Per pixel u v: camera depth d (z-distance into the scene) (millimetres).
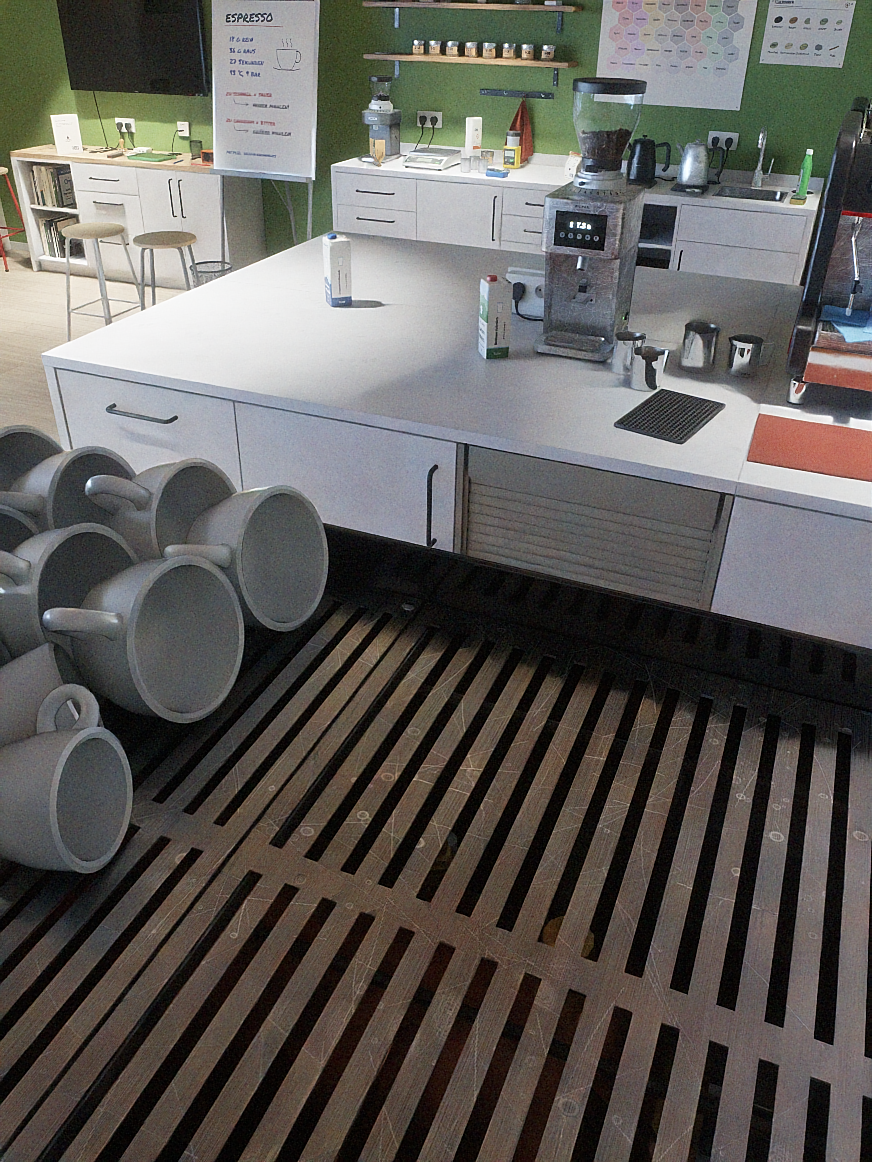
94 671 451
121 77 5917
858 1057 337
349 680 518
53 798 367
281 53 5140
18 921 381
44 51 6140
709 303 2953
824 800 447
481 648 590
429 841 422
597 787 629
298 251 3438
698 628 520
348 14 5265
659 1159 307
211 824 427
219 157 5513
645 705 505
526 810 439
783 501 1858
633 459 1955
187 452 2432
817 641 496
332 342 2562
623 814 438
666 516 1996
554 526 2120
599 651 545
